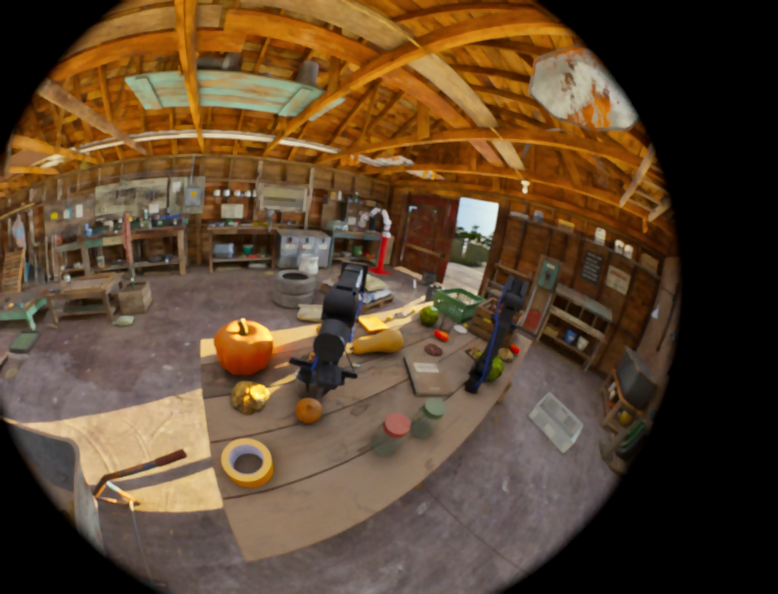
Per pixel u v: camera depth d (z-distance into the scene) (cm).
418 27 106.7
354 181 505.6
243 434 44.1
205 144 297.7
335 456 42.2
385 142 246.8
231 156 351.7
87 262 221.2
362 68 94.9
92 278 171.7
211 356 69.7
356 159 315.0
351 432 49.8
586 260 171.1
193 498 57.2
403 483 34.4
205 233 393.5
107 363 116.1
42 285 163.5
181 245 320.3
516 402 134.9
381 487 33.9
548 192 217.3
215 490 66.9
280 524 23.5
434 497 71.8
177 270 359.4
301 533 22.2
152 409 100.2
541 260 247.9
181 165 314.6
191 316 224.0
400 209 542.4
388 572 30.8
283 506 27.9
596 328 148.4
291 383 65.3
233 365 59.5
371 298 297.3
